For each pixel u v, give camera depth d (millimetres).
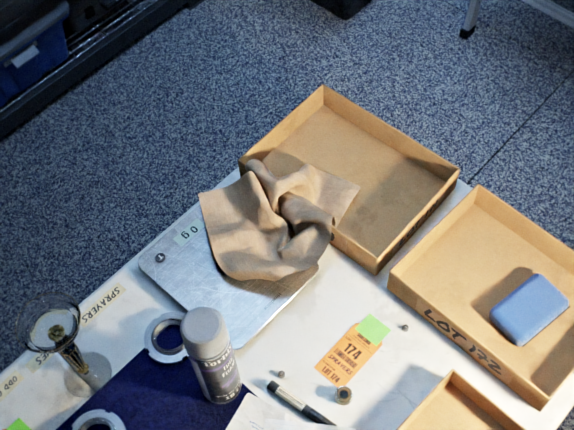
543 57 2601
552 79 2544
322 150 1481
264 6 2793
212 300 1291
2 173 2418
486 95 2515
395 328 1275
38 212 2329
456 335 1229
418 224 1358
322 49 2659
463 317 1276
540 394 1142
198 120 2504
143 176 2387
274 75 2600
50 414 1215
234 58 2652
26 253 2249
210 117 2509
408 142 1427
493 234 1362
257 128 2475
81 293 2168
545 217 2245
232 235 1336
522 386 1170
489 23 2702
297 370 1241
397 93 2534
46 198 2357
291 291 1294
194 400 1215
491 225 1373
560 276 1310
